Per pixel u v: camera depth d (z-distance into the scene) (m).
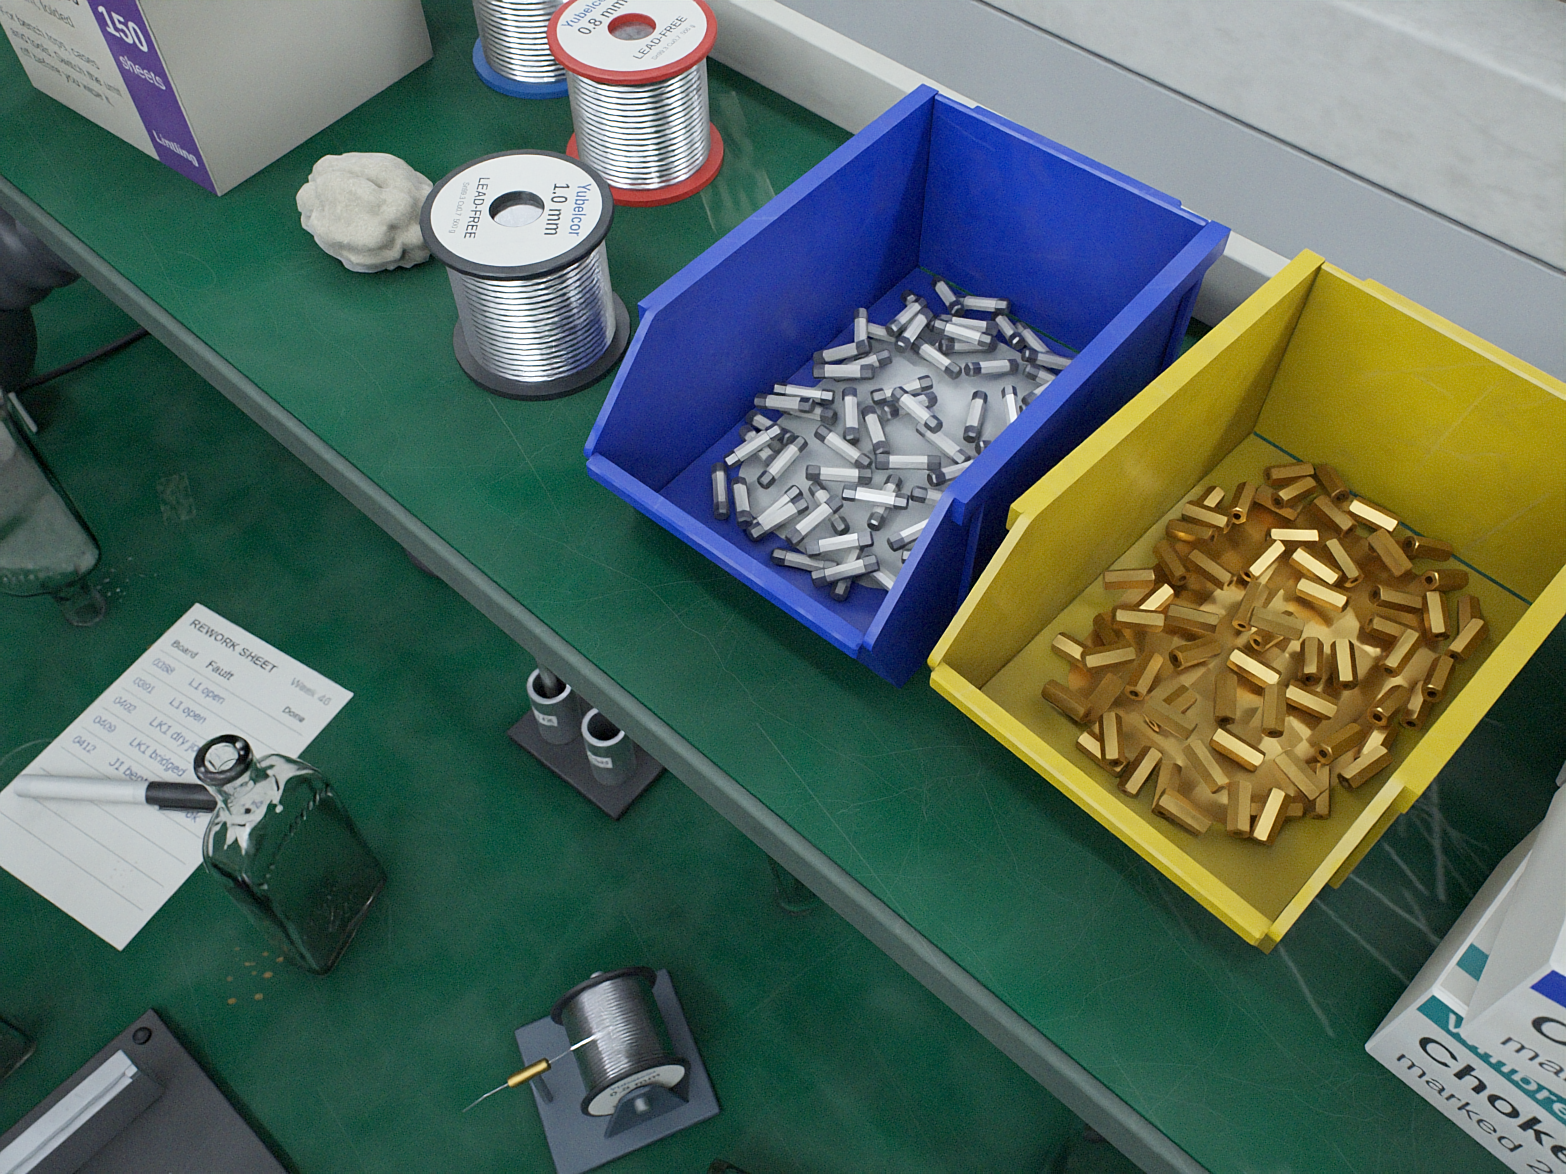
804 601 0.357
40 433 1.065
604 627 0.403
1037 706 0.381
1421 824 0.364
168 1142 0.746
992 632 0.363
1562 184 0.441
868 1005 0.796
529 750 0.889
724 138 0.540
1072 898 0.352
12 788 0.883
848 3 0.609
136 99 0.508
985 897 0.353
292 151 0.537
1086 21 0.528
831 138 0.539
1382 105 0.467
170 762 0.893
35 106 0.555
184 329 0.481
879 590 0.405
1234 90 0.502
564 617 0.405
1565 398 0.354
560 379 0.458
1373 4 0.451
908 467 0.417
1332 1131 0.318
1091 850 0.360
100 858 0.853
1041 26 0.545
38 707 0.919
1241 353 0.379
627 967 0.733
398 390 0.460
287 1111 0.763
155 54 0.472
